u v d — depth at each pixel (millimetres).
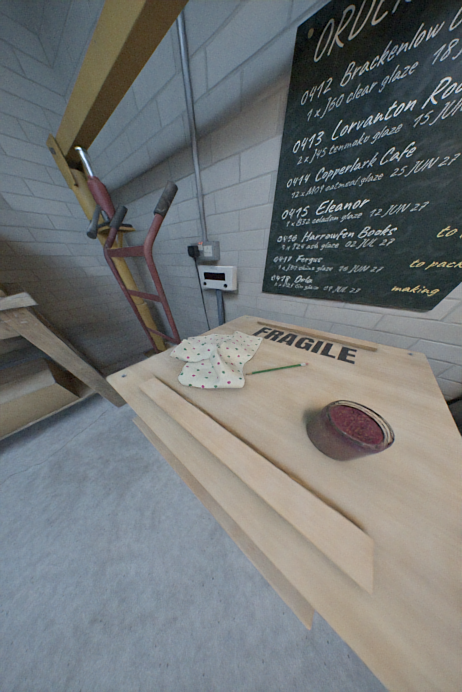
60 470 688
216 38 353
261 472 191
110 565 473
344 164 343
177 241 783
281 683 338
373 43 256
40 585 445
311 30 278
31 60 595
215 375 358
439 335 424
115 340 1303
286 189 422
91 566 472
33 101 631
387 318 469
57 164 663
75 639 381
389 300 431
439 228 320
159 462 709
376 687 334
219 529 531
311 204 410
